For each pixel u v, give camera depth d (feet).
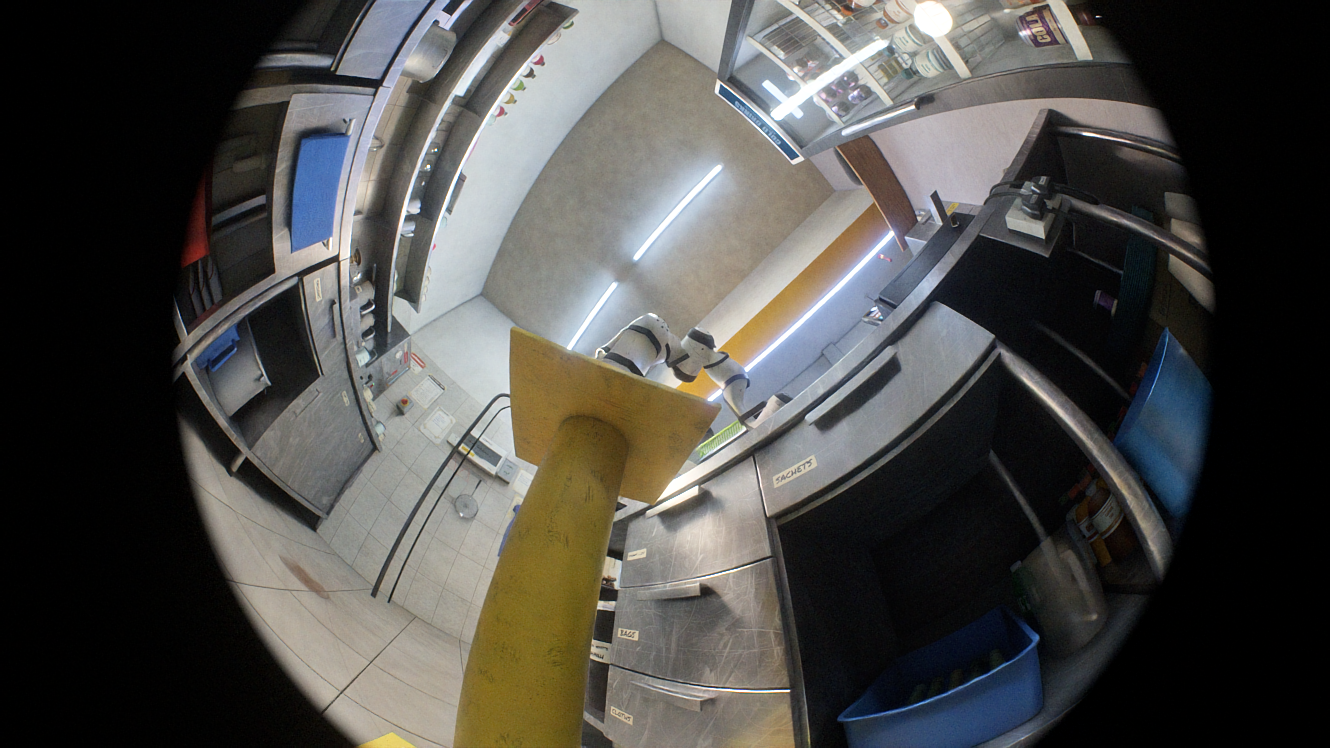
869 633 0.804
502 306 8.533
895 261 9.533
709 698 0.478
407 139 1.474
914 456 0.976
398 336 3.369
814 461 1.261
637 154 6.326
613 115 5.633
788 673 0.464
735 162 6.479
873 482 1.051
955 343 0.903
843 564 1.316
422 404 4.265
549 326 8.992
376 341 2.794
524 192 6.424
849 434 1.192
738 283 8.325
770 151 6.258
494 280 8.010
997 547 0.828
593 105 5.389
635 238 7.602
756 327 6.107
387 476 2.509
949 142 1.854
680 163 6.507
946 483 1.267
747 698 0.421
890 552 1.841
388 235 2.185
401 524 2.184
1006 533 0.829
